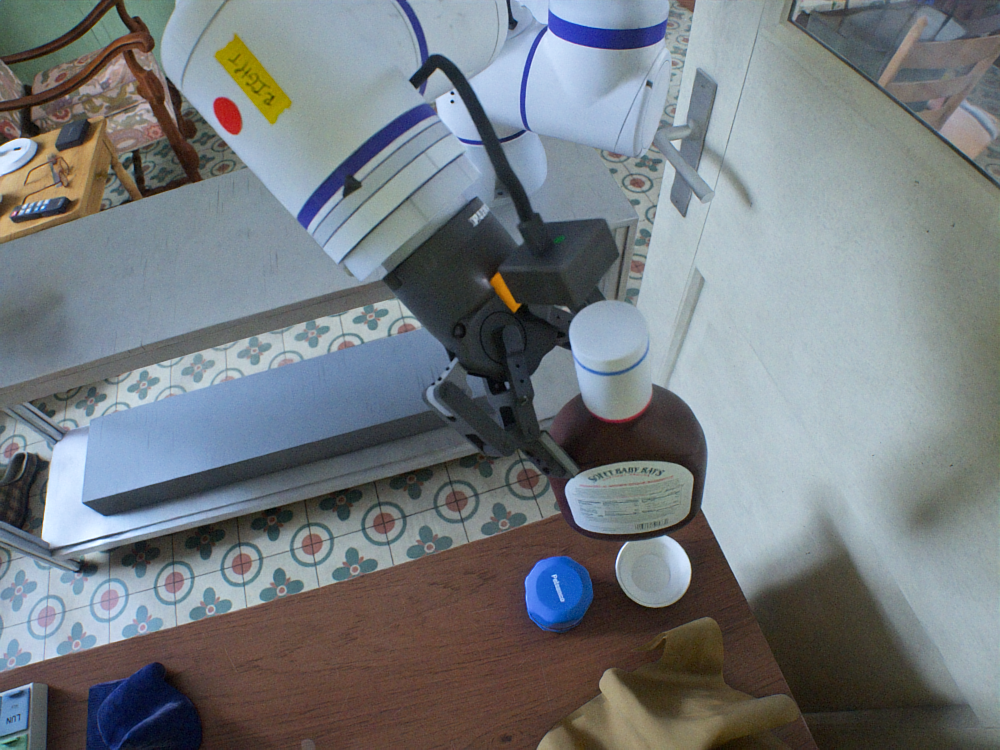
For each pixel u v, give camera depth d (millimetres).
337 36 267
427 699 491
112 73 1851
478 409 324
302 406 1409
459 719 480
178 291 902
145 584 1420
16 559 1468
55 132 1581
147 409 1431
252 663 513
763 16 478
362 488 1549
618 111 721
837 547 616
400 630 526
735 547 889
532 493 1514
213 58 255
